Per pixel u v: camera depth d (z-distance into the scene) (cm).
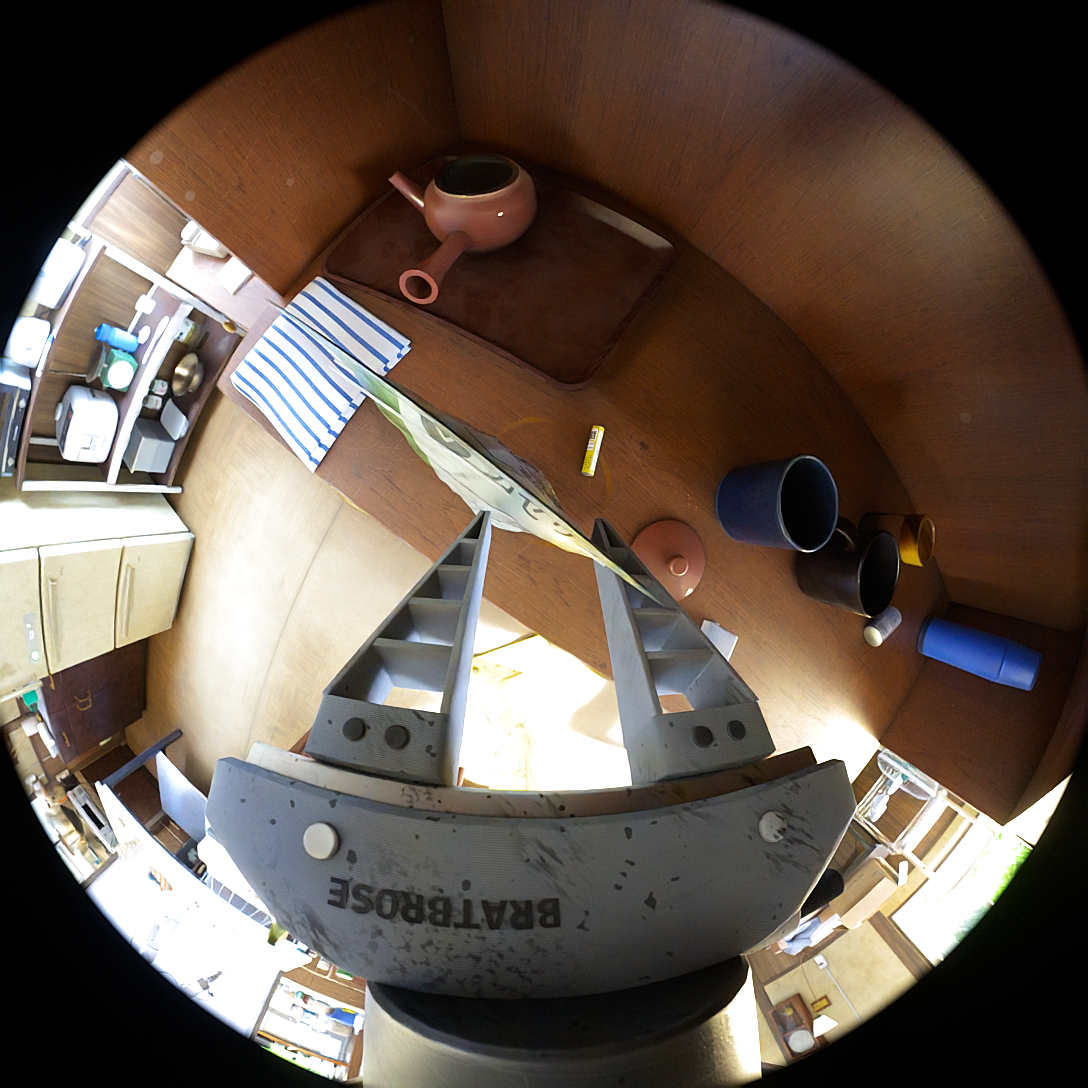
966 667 23.9
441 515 28.3
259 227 15.1
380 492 27.8
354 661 5.8
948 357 13.7
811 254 18.0
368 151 16.5
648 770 5.3
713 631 29.8
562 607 29.8
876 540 23.9
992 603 24.2
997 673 17.5
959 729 22.4
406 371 26.8
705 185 18.2
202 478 106.7
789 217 16.0
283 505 111.9
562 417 28.1
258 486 110.1
